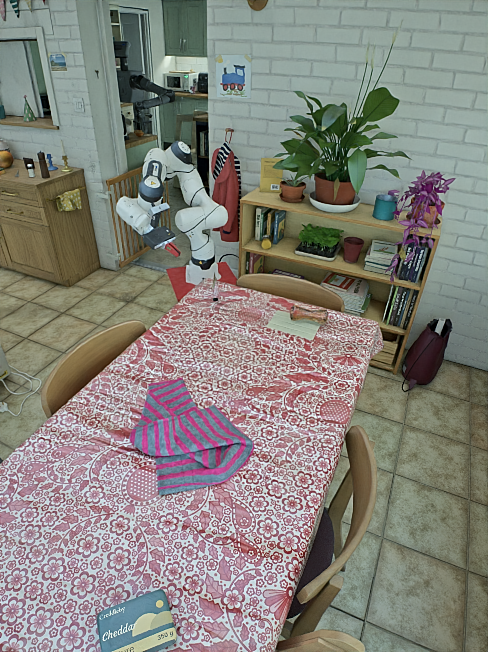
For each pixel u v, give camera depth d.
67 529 0.868
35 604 0.744
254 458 1.035
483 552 1.573
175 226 4.209
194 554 0.835
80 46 2.465
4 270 3.368
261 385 1.253
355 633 1.344
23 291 3.101
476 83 1.767
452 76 1.794
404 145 2.028
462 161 1.957
